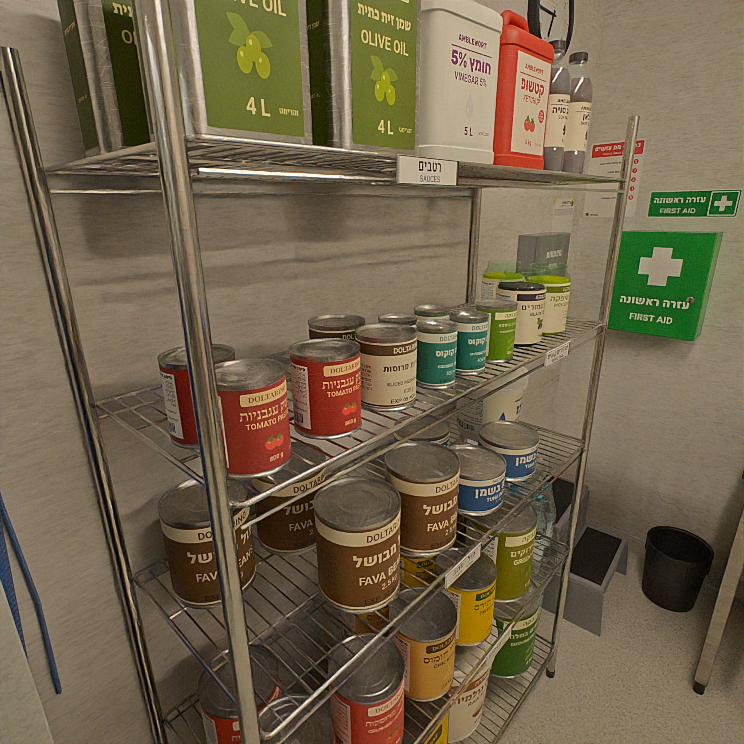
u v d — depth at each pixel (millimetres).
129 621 910
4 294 680
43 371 736
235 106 481
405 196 1241
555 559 1939
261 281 988
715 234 1695
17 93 622
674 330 1855
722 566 2066
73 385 755
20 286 692
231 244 920
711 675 1722
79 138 705
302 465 951
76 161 578
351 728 905
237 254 934
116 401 826
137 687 980
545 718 1586
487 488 1051
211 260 898
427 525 925
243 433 538
